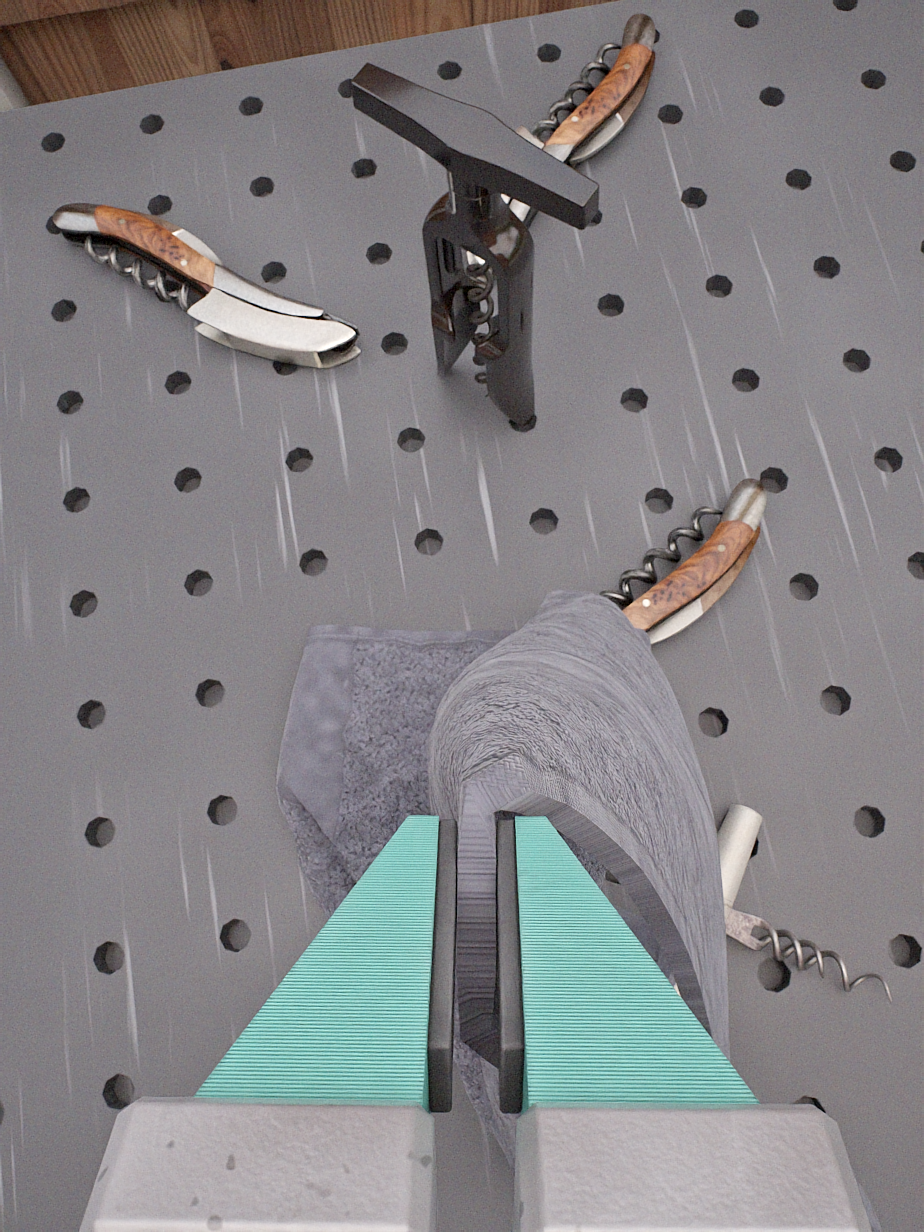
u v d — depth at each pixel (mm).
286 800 395
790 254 478
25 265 497
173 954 404
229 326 462
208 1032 396
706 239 482
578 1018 86
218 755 426
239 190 503
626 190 492
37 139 518
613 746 168
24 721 434
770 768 413
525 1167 73
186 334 482
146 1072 393
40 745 430
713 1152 73
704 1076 81
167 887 412
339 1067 82
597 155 498
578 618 322
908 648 424
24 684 438
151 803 421
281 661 435
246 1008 397
